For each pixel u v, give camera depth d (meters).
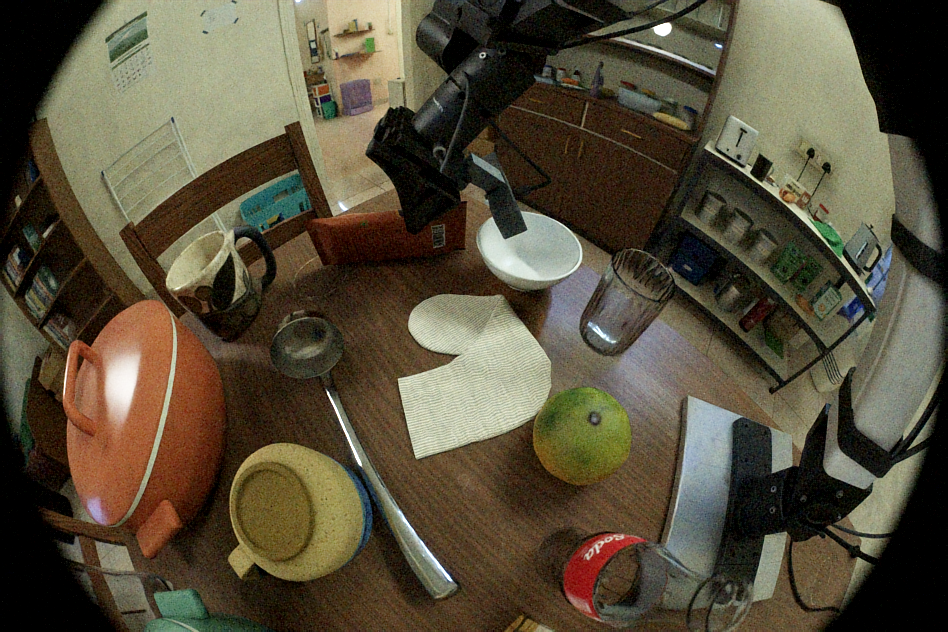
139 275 1.034
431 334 0.281
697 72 0.685
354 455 0.199
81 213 0.438
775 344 0.928
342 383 0.248
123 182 0.670
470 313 0.299
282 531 0.107
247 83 1.001
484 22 0.115
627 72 1.057
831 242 0.474
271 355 0.203
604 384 0.254
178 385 0.135
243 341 0.267
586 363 0.269
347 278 0.331
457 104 0.184
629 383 0.254
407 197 0.261
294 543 0.103
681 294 1.234
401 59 3.577
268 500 0.117
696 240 1.099
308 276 0.333
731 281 1.053
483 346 0.267
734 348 1.138
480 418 0.230
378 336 0.282
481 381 0.251
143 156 0.717
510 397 0.243
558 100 1.149
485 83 0.169
